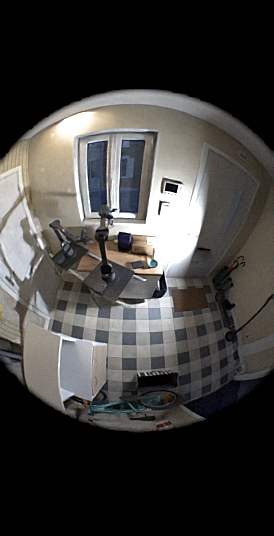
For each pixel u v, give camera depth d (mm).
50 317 1274
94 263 1130
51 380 163
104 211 816
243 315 1265
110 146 635
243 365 603
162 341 1310
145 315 1586
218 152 526
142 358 1118
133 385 798
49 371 204
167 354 1166
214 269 1986
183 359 1094
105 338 1268
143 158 762
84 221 1195
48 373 190
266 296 851
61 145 439
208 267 1923
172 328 1456
